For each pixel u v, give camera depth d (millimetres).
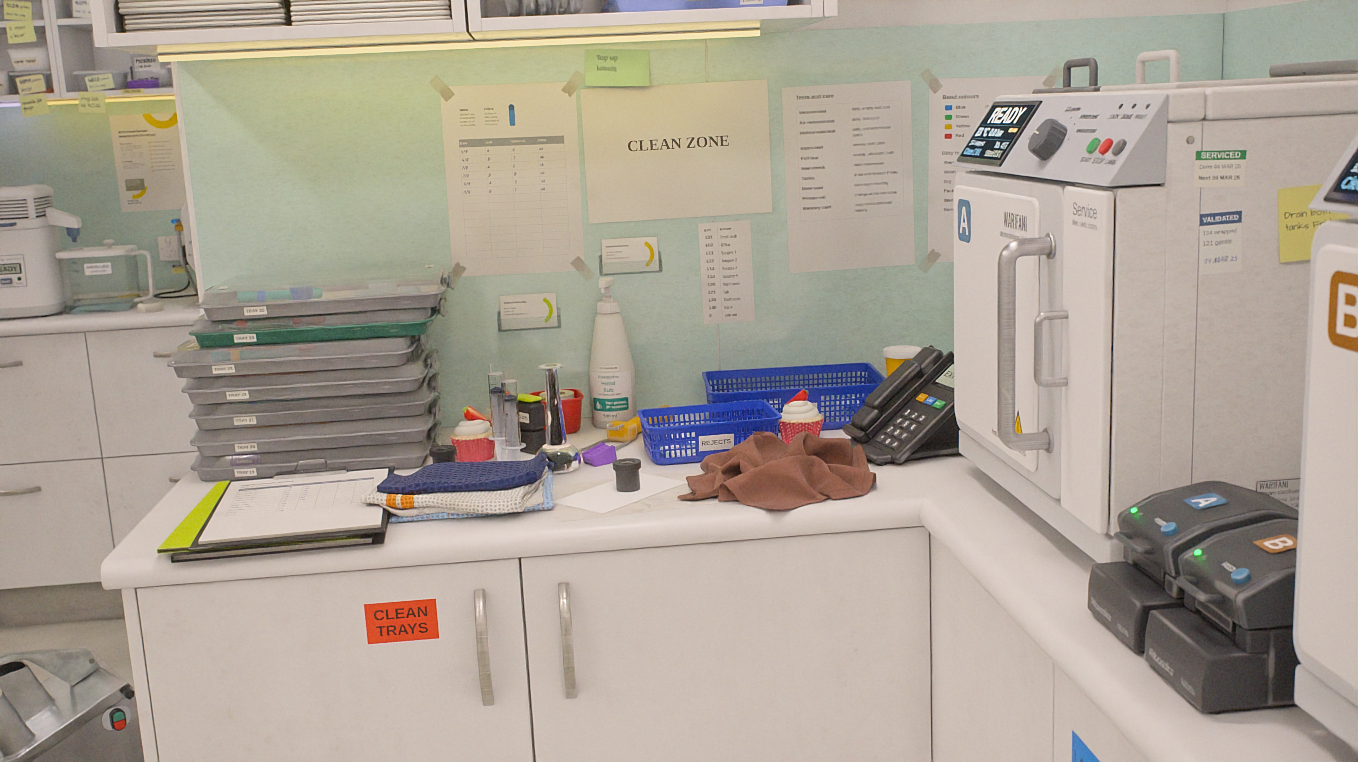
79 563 3833
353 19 1730
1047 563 1442
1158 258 1283
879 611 1725
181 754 1664
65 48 3878
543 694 1699
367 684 1672
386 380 1895
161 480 3811
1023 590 1369
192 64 2050
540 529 1647
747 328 2222
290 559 1612
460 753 1703
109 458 3784
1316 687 1006
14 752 2469
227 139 2077
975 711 1573
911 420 1883
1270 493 1343
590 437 2090
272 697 1662
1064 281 1377
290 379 2022
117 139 4185
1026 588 1373
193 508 1804
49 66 3884
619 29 1834
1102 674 1169
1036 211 1438
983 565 1461
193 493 1878
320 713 1673
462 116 2107
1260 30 2100
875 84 2165
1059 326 1406
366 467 1948
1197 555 1145
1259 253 1292
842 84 2160
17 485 3771
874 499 1700
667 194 2161
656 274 2188
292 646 1652
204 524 1667
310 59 2067
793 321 2228
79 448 3770
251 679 1655
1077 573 1409
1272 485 1341
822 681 1736
